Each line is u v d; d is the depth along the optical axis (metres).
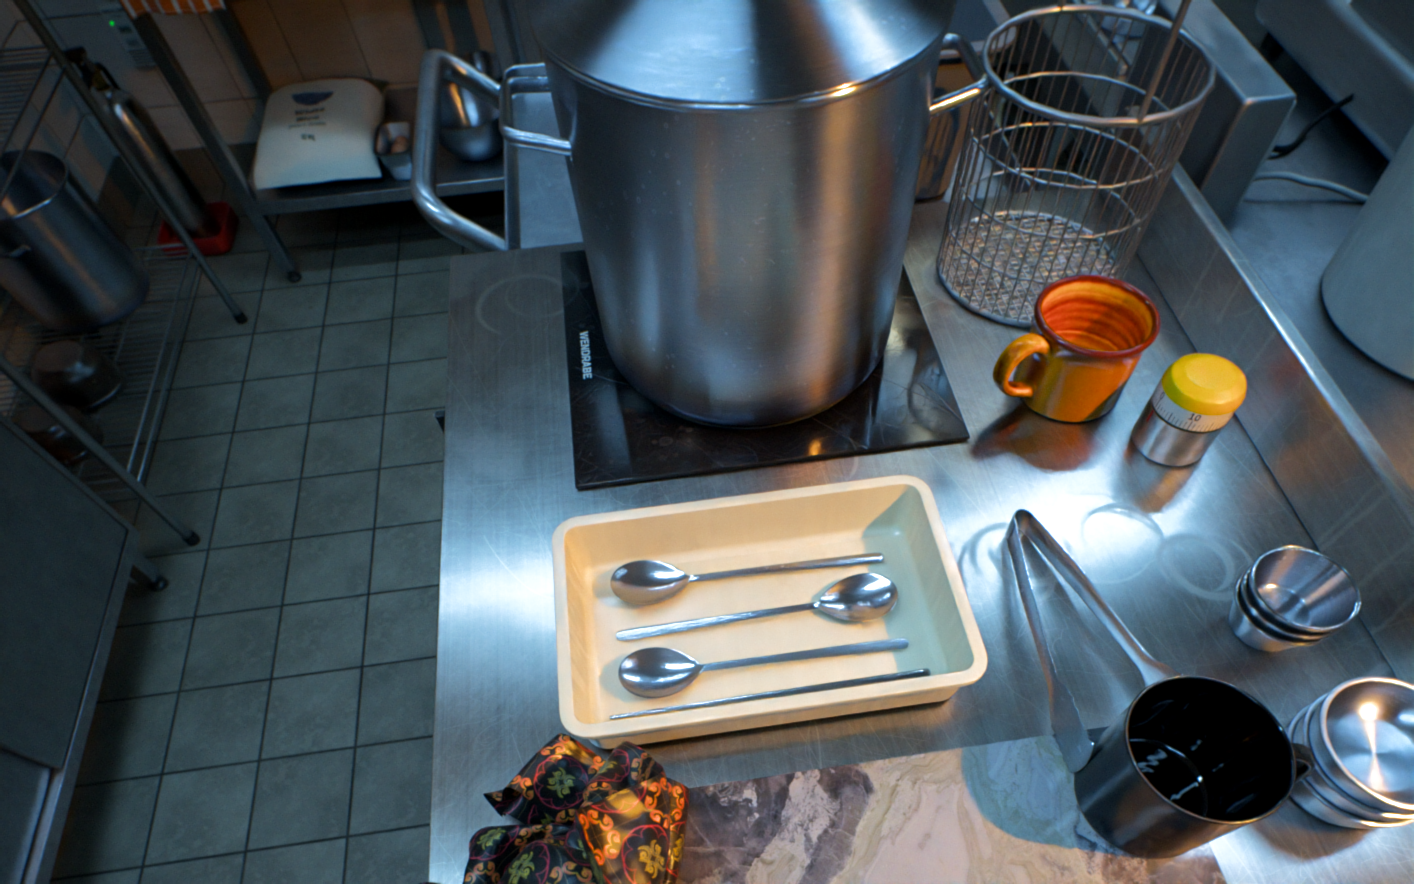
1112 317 0.578
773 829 0.444
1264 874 0.428
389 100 2.064
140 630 1.552
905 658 0.492
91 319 1.630
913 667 0.489
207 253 2.093
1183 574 0.521
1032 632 0.494
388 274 2.052
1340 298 0.616
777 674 0.488
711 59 0.378
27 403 1.735
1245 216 0.697
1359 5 0.706
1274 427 0.549
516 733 0.476
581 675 0.468
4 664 1.176
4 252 1.482
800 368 0.529
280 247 1.960
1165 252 0.637
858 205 0.443
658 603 0.514
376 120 1.927
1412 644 0.467
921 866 0.433
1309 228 0.687
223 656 1.521
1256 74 0.615
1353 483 0.491
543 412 0.601
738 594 0.516
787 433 0.581
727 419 0.565
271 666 1.508
